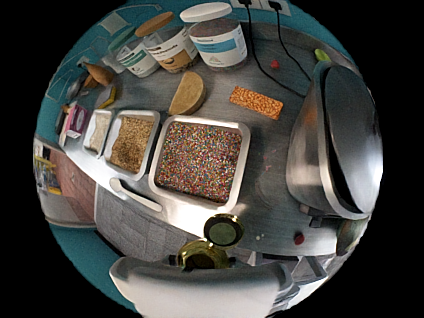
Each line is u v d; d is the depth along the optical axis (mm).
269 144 314
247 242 286
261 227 285
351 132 83
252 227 290
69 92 798
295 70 323
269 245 269
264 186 301
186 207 340
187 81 373
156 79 454
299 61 323
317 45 263
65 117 810
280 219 276
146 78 474
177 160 332
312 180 125
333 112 94
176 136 319
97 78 499
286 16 222
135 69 422
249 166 319
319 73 112
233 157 292
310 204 169
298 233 255
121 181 414
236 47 292
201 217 326
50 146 830
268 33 334
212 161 297
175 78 428
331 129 95
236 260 178
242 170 257
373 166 62
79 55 464
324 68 112
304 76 312
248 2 205
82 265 584
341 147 88
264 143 318
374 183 57
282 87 327
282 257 744
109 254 1215
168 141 318
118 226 1482
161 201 362
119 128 400
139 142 377
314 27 188
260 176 308
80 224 1327
